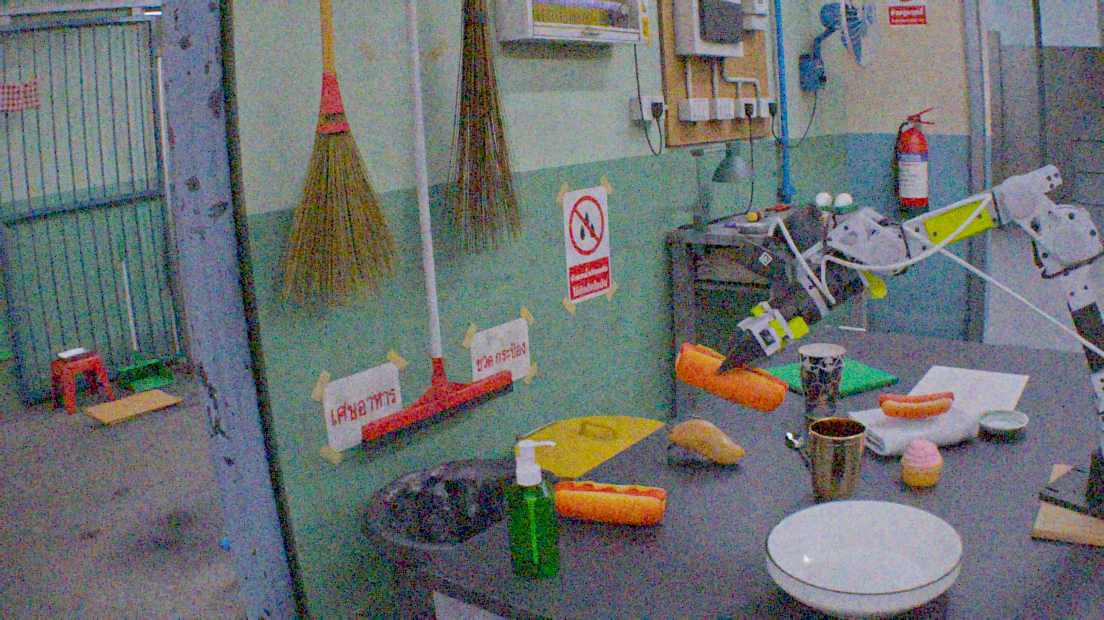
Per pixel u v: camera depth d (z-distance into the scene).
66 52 4.033
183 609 2.193
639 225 2.612
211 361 1.546
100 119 4.312
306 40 1.619
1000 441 1.284
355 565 1.831
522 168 2.171
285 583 1.685
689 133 2.772
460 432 2.071
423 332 1.950
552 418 2.352
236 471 1.594
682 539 1.088
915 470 1.161
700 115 2.717
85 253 4.328
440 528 1.816
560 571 1.028
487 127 1.902
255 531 1.626
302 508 1.708
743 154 3.130
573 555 1.066
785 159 3.345
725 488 1.229
